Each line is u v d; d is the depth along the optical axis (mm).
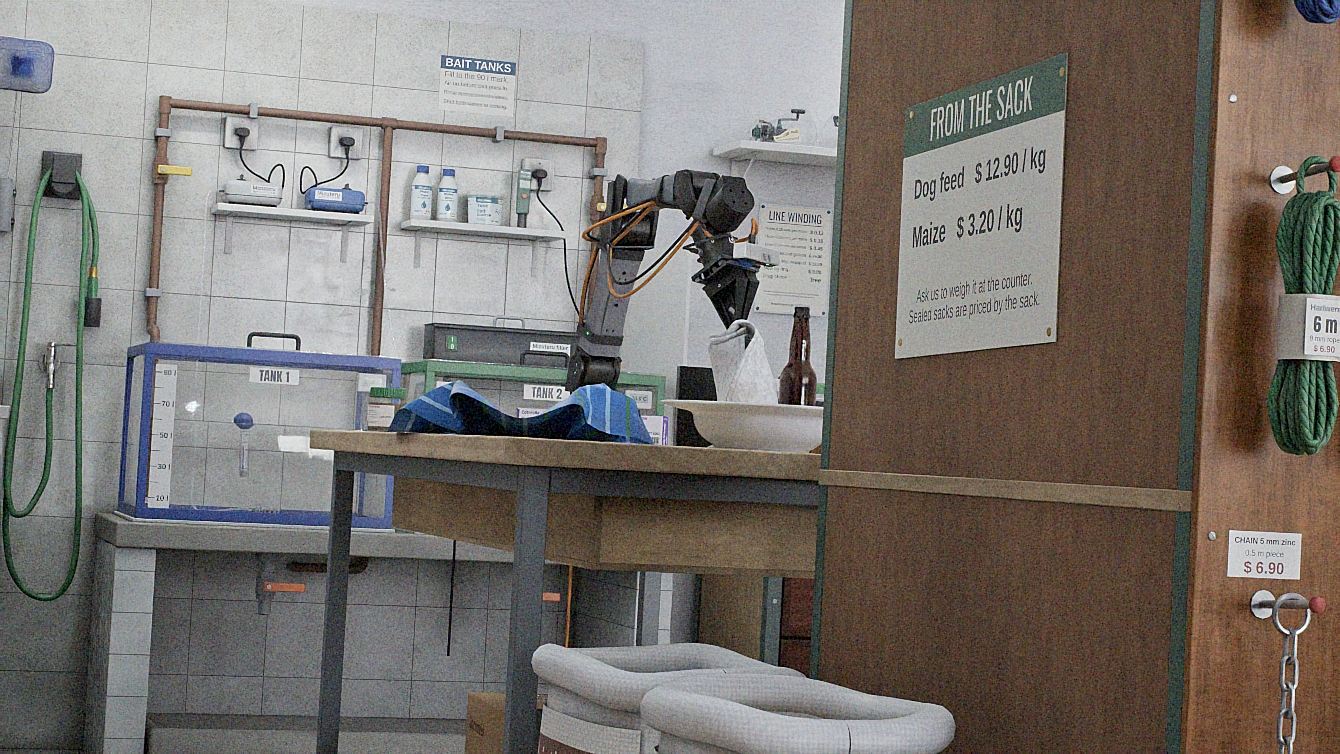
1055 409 2545
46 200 6450
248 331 6603
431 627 6741
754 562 3390
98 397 6483
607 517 3328
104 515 6287
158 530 5946
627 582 6407
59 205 6460
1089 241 2497
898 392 2938
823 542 3136
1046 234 2585
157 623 6520
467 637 6770
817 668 3130
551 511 3526
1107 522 2423
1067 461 2512
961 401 2766
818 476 3336
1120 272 2430
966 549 2730
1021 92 2664
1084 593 2460
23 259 6431
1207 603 2259
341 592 4573
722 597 6740
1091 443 2465
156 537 5945
